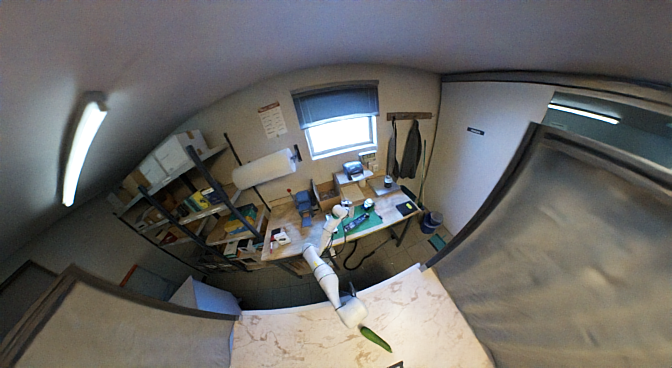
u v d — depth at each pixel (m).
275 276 1.446
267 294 1.221
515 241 0.146
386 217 1.018
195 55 0.158
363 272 1.378
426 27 0.235
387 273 1.297
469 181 1.024
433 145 1.501
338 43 0.429
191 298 0.468
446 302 0.383
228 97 0.644
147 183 0.429
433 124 1.281
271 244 0.953
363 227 0.984
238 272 1.478
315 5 0.165
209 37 0.132
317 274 0.479
